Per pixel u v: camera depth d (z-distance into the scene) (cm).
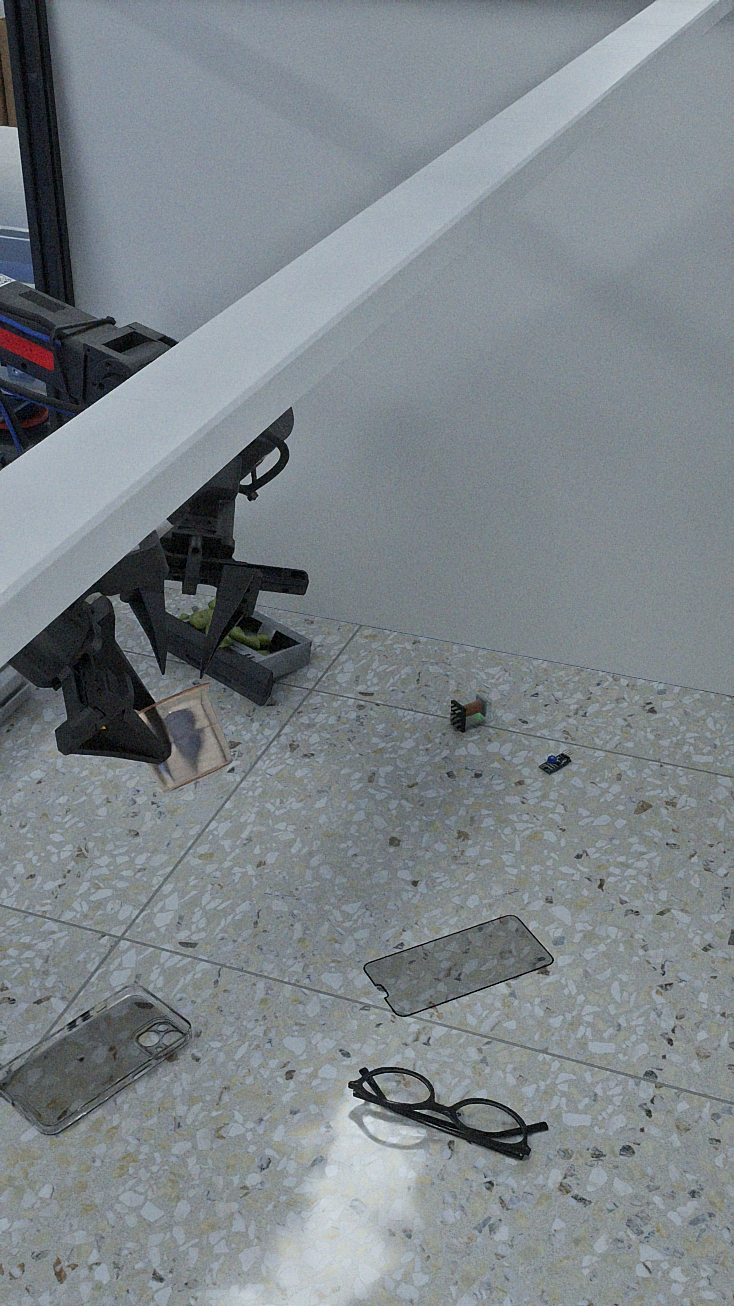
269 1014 123.7
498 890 136.6
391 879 137.9
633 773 151.6
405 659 169.6
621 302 147.3
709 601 159.0
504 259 149.4
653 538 157.9
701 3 96.7
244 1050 120.4
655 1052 120.2
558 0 136.4
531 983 126.7
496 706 161.7
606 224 144.3
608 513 158.3
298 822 144.9
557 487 159.0
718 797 148.3
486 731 157.8
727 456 150.9
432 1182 109.7
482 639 171.1
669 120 137.9
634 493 156.3
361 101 147.0
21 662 101.5
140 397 41.8
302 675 166.8
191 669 167.8
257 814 145.9
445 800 147.8
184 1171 110.5
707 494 153.5
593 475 156.9
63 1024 122.7
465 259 150.8
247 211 156.5
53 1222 106.7
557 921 133.2
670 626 162.0
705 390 148.5
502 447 159.0
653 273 144.9
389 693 163.8
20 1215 107.2
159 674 167.0
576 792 148.9
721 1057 119.8
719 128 136.7
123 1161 111.2
